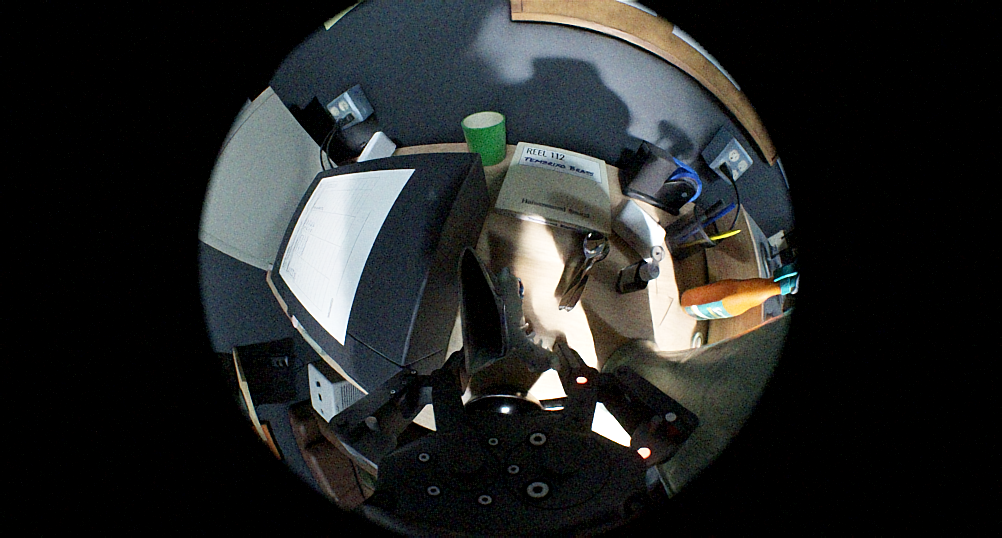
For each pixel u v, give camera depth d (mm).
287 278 151
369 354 115
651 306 215
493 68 180
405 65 159
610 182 295
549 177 277
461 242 193
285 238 183
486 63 170
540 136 321
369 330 122
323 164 270
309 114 194
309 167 231
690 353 84
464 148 351
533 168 286
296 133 144
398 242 146
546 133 308
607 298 229
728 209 110
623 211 241
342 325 124
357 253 147
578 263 249
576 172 279
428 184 166
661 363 112
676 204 241
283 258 166
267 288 325
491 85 218
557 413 135
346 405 467
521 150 305
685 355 89
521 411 180
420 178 170
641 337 202
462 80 209
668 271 229
